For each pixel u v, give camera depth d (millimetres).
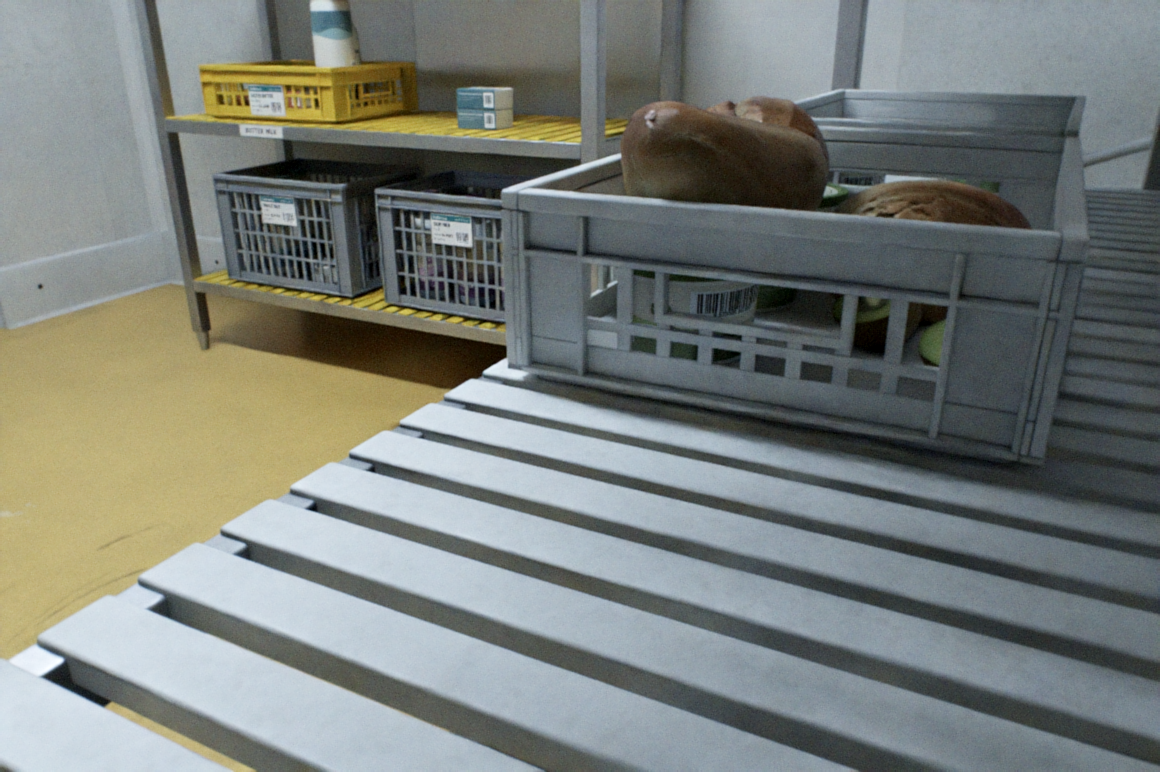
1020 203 745
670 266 484
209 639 329
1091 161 1554
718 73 1971
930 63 1773
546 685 305
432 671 312
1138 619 336
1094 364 582
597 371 535
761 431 500
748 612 341
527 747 290
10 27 2463
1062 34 1657
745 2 1895
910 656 317
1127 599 355
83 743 282
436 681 307
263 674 311
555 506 419
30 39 2516
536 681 307
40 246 2640
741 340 487
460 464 457
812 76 1883
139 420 1976
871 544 398
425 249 1971
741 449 471
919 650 320
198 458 1801
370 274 2292
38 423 1965
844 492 427
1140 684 303
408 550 383
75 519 1583
